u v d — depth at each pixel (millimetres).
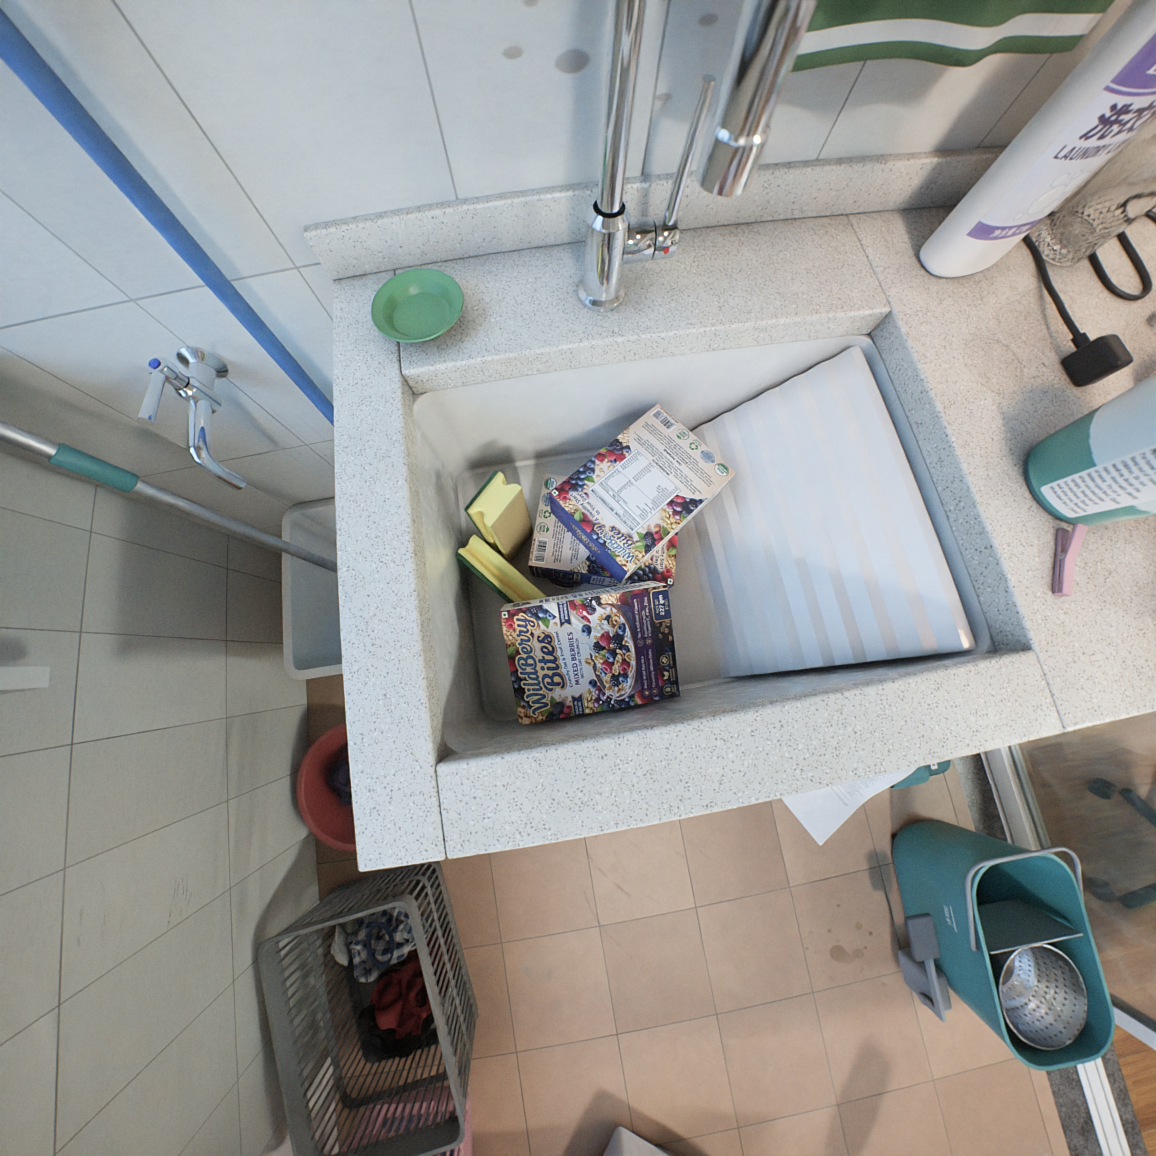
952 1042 955
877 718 298
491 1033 978
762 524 495
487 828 286
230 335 446
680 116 318
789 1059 955
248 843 862
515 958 1016
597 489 449
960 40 211
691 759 294
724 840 1073
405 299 378
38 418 501
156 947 634
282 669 1083
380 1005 864
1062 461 307
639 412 509
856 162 360
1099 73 243
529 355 376
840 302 383
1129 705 297
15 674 422
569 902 1045
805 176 364
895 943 1008
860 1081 941
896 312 380
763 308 381
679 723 301
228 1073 704
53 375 445
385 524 337
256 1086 753
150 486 513
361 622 319
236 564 976
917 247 399
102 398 493
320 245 359
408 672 310
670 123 322
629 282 389
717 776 291
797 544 466
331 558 999
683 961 1010
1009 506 334
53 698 562
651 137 330
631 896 1046
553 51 269
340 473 347
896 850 1030
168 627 767
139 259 349
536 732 388
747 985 994
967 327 376
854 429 428
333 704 1163
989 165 372
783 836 1072
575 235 393
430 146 312
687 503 445
